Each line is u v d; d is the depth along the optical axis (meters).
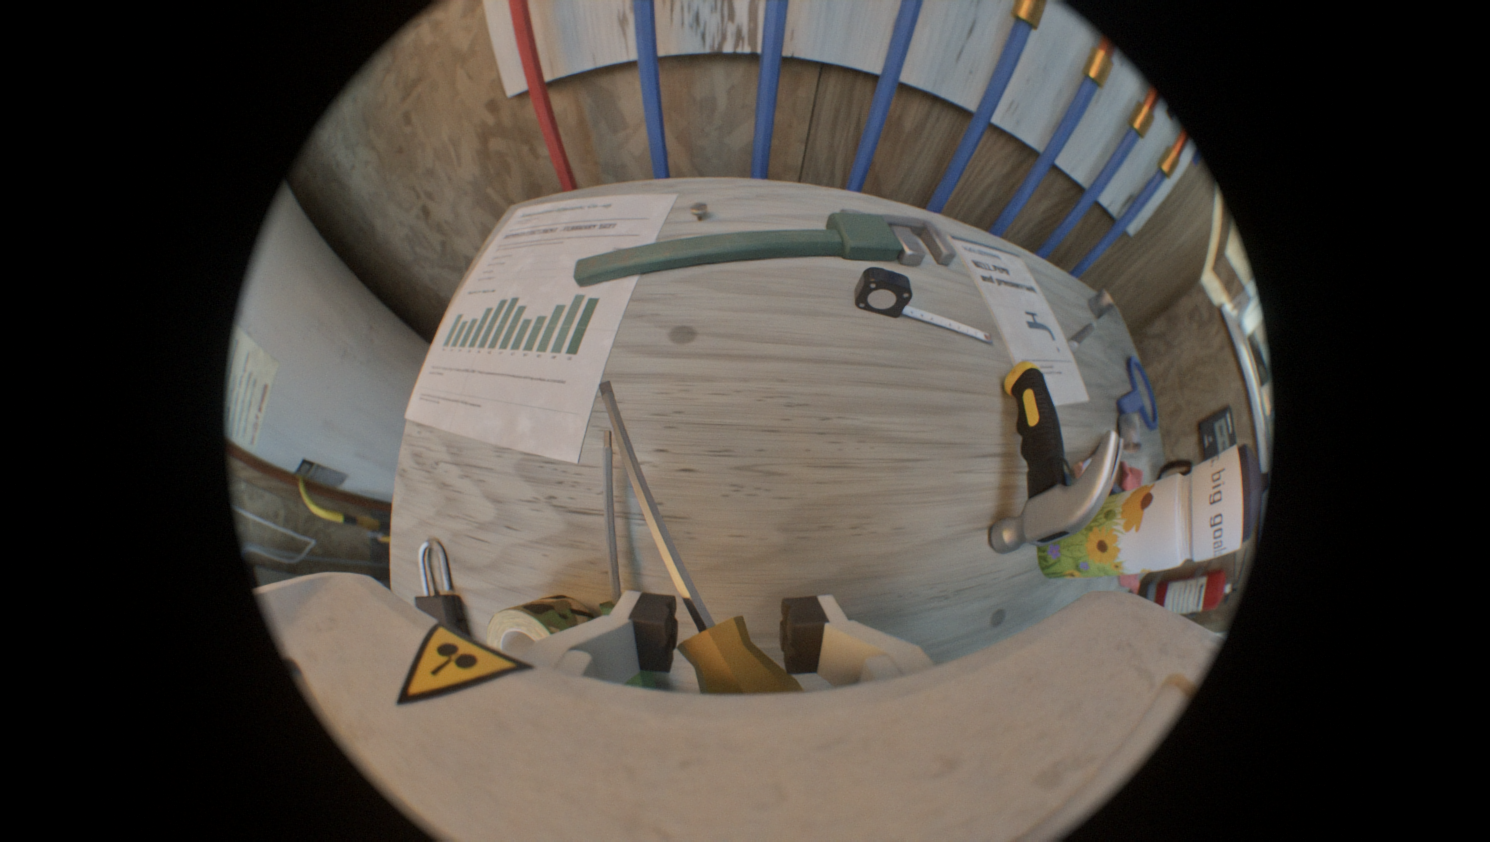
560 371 0.203
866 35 0.144
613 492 0.181
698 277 0.236
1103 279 0.373
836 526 0.182
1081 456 0.208
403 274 0.407
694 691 0.144
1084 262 0.310
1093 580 0.165
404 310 0.523
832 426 0.202
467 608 0.142
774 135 0.308
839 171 0.354
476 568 0.154
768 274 0.241
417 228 0.316
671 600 0.077
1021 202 0.263
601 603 0.147
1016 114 0.169
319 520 0.272
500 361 0.204
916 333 0.232
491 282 0.231
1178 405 0.312
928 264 0.264
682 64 0.204
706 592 0.166
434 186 0.256
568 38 0.125
